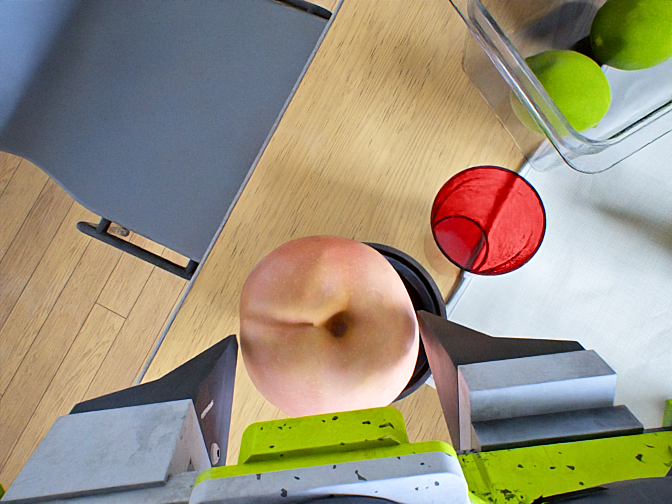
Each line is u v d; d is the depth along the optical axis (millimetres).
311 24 718
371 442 97
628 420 122
